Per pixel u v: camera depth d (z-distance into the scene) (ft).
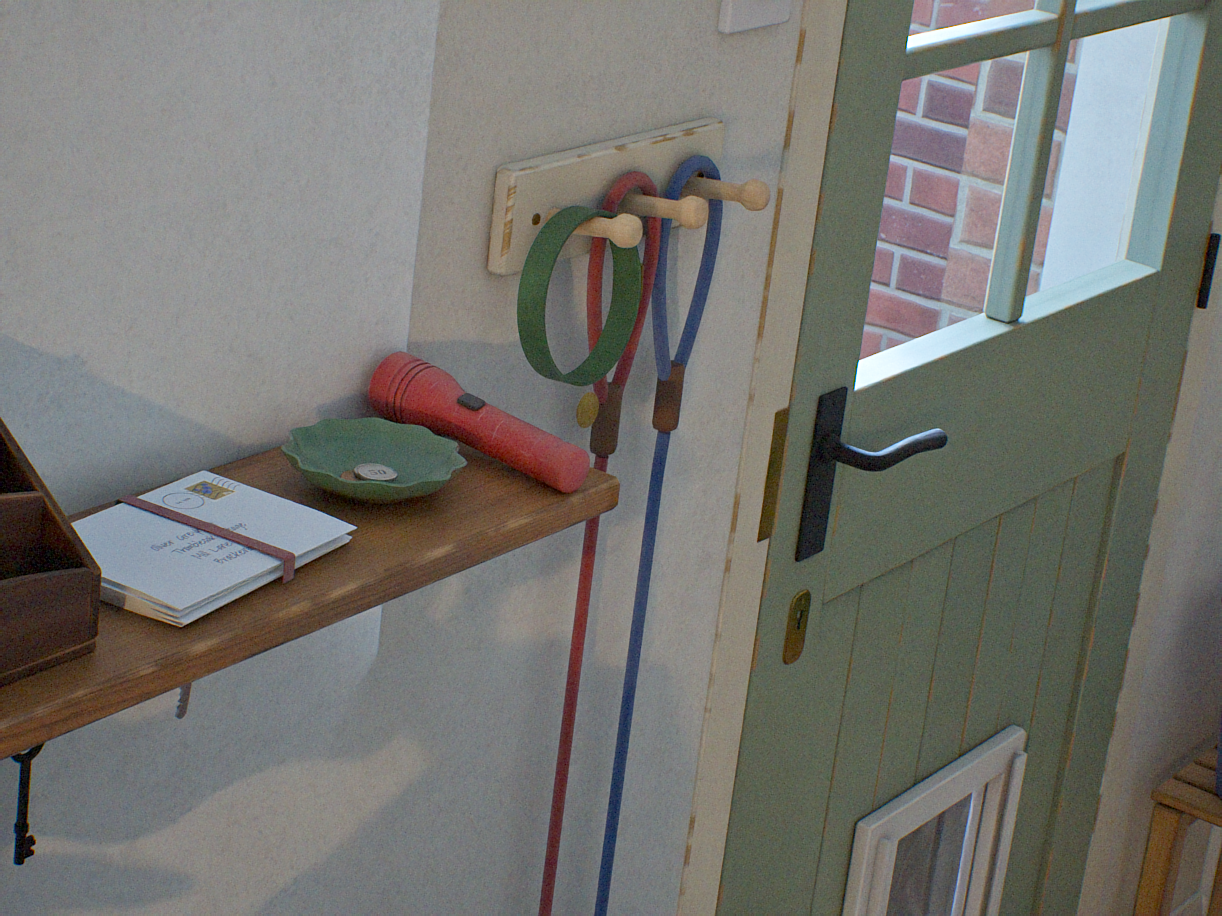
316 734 6.305
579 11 6.316
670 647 7.506
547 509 5.739
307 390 5.916
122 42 5.173
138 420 5.511
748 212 7.176
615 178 6.523
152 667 4.858
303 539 5.319
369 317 6.016
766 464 7.616
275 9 5.486
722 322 7.231
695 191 6.730
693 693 7.685
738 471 7.524
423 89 5.938
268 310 5.736
